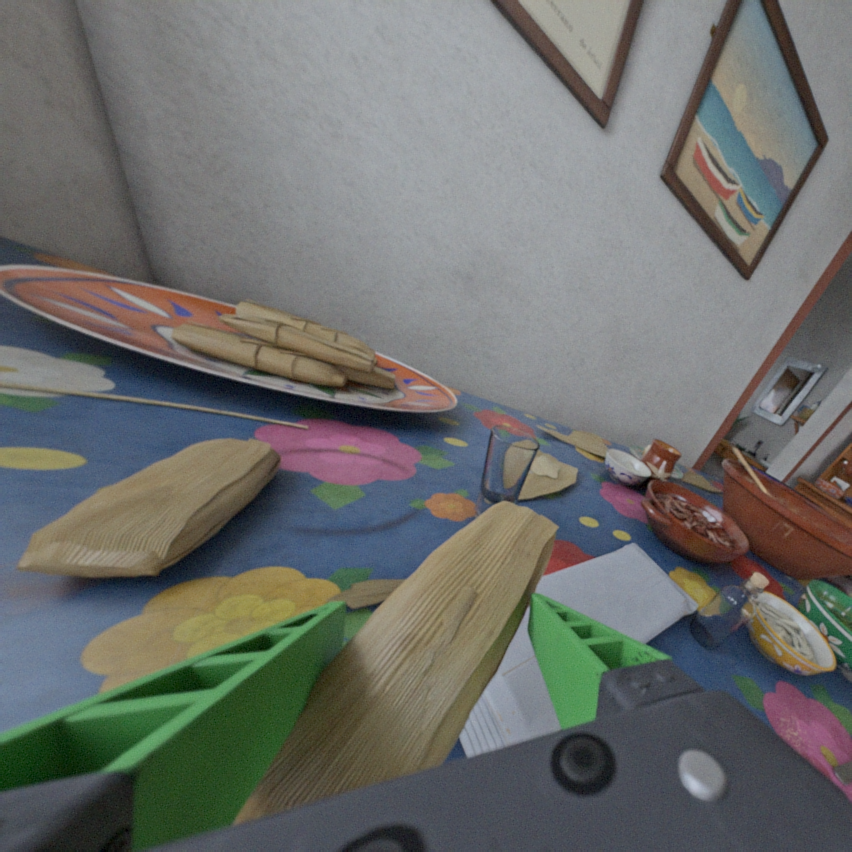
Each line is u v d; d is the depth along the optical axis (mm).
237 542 186
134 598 144
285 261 626
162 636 138
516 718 156
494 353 893
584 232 798
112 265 499
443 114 590
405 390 463
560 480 474
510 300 826
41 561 128
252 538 192
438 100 578
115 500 153
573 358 998
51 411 199
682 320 1071
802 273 1149
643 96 685
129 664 127
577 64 613
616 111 682
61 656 121
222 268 599
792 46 719
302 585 183
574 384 1058
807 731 278
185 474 179
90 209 458
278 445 267
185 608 150
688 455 1561
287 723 68
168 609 147
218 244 580
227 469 195
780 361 2781
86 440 194
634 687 61
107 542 140
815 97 816
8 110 363
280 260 622
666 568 407
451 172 641
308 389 351
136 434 213
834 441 2120
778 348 1342
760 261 1050
